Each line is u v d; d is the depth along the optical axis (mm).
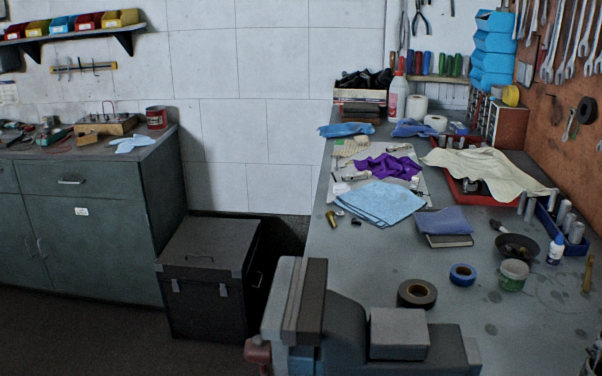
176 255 1843
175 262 1796
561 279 814
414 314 589
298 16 1828
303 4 1803
